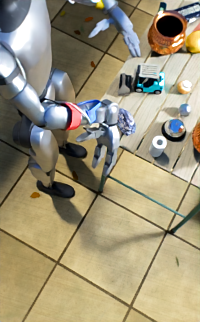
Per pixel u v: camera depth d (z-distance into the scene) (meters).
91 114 0.946
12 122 1.960
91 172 1.871
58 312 1.628
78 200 1.815
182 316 1.640
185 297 1.669
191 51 1.259
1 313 1.619
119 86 1.204
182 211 1.813
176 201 1.832
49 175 1.650
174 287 1.682
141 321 1.626
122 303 1.651
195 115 1.197
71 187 1.816
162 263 1.719
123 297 1.660
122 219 1.788
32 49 0.850
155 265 1.714
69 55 2.130
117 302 1.651
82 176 1.862
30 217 1.776
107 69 2.104
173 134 1.135
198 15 1.326
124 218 1.790
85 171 1.872
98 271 1.696
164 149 1.148
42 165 1.395
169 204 1.825
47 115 0.879
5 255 1.707
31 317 1.617
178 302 1.660
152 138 1.161
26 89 0.827
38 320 1.614
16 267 1.689
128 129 1.130
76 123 0.924
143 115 1.190
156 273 1.702
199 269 1.715
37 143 1.173
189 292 1.677
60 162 1.885
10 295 1.646
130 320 1.626
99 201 1.817
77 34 2.188
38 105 0.861
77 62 2.115
